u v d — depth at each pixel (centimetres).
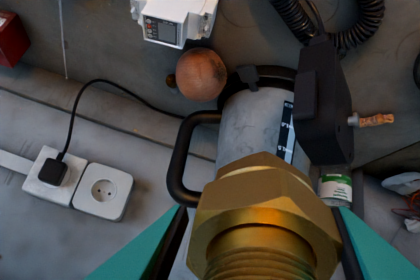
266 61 35.3
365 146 47.8
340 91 14.8
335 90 14.1
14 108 46.4
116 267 5.4
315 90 13.9
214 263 5.2
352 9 25.6
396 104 36.0
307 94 13.9
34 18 36.9
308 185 6.9
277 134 32.2
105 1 31.9
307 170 33.9
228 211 5.5
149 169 50.1
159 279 5.5
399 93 34.0
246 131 33.3
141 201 47.3
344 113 14.8
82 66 45.9
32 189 38.5
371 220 61.7
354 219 6.0
